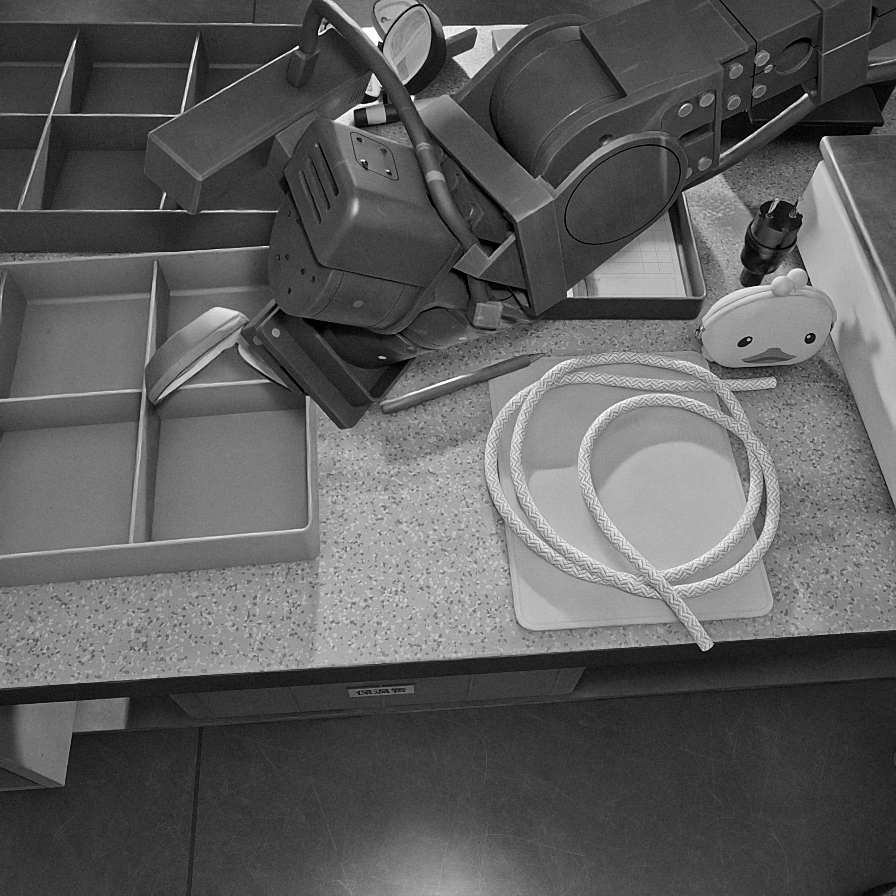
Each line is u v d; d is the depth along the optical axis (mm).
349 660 576
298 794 1371
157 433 652
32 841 1326
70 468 641
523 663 598
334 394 443
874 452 671
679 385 685
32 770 949
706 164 345
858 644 620
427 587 604
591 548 620
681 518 634
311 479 590
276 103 390
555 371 677
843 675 1326
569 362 685
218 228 732
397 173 332
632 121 313
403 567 611
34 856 1316
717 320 664
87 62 865
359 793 1374
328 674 586
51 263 686
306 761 1397
